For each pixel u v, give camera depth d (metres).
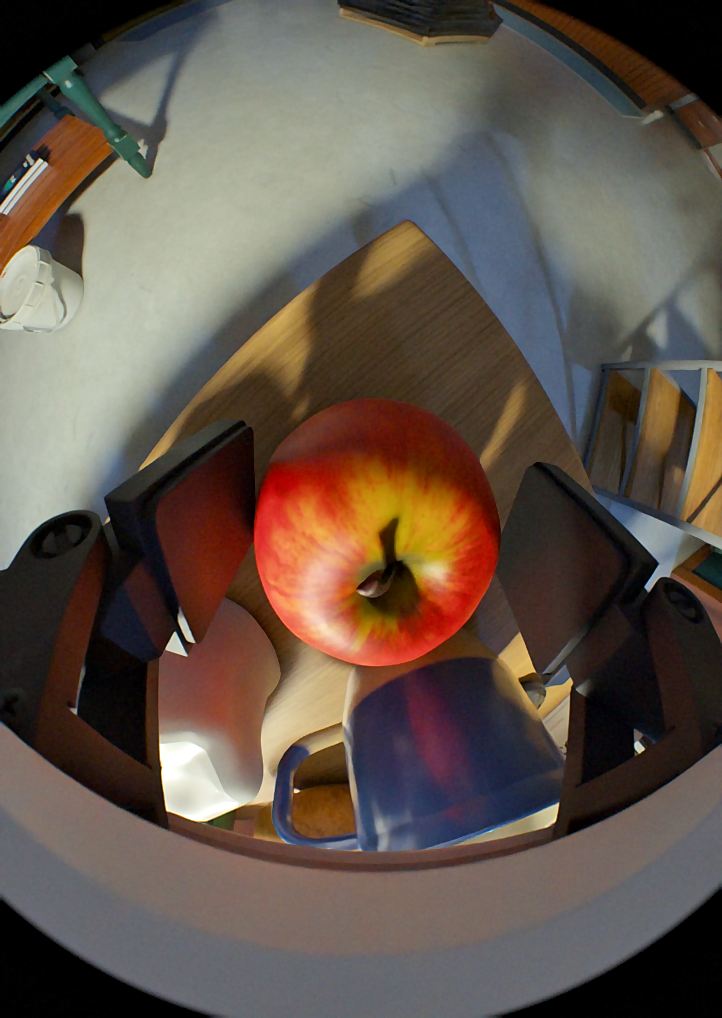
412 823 0.051
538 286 0.742
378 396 0.103
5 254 0.317
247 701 0.085
